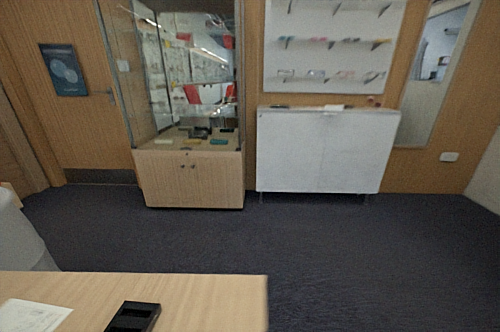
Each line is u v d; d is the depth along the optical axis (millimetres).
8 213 755
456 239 1648
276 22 1616
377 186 1946
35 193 2159
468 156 2130
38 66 1849
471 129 2008
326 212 1951
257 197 2175
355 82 1801
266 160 1834
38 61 1832
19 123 1988
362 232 1703
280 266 1376
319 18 1603
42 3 1653
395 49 1718
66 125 2080
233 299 430
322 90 1830
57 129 2098
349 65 1744
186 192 1808
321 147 1780
